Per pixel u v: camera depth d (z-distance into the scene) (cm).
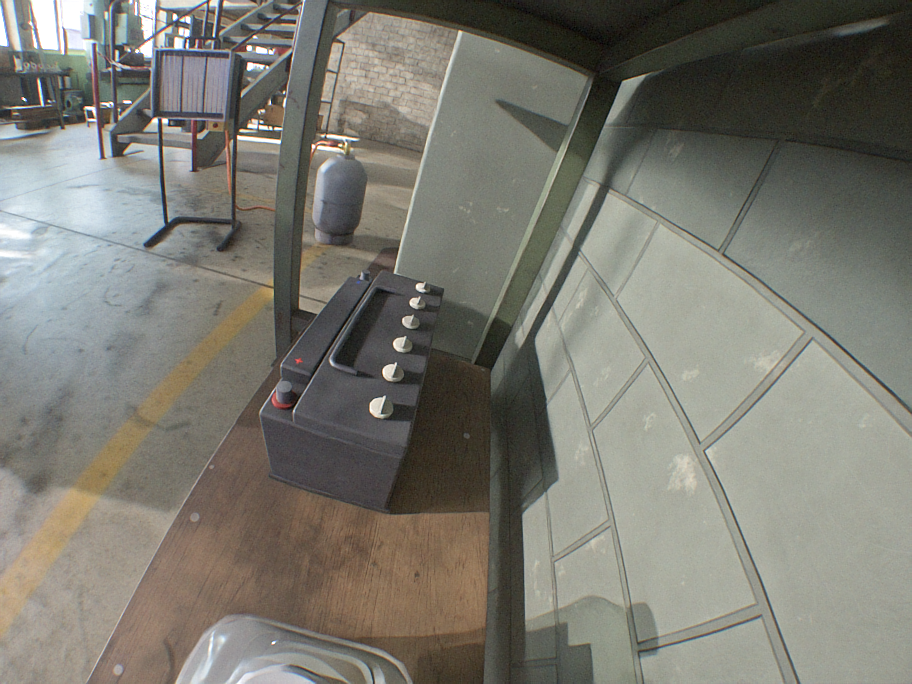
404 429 32.7
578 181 48.3
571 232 63.6
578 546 32.4
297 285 68.5
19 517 28.9
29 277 66.4
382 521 40.3
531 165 64.2
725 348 21.7
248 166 220.6
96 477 41.3
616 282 42.0
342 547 36.0
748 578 13.4
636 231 39.3
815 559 10.1
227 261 109.1
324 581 32.0
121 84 403.9
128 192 135.5
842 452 10.8
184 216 124.0
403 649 28.3
